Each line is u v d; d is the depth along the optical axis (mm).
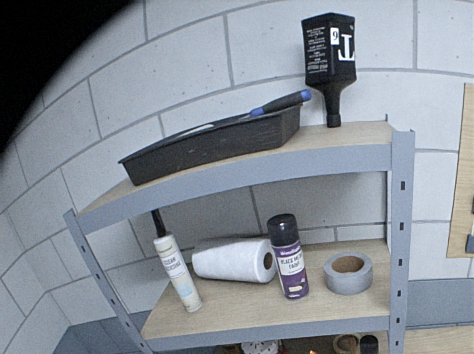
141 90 424
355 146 392
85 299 860
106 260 770
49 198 521
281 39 433
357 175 741
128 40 293
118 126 472
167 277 883
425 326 1210
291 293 680
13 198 434
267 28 403
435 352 1110
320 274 770
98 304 894
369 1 381
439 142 684
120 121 464
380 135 450
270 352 908
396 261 557
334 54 400
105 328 991
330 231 862
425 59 508
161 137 546
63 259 704
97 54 275
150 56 361
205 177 386
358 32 446
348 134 467
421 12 407
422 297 1093
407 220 495
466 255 962
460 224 873
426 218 860
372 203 809
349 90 563
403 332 702
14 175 380
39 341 739
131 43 305
